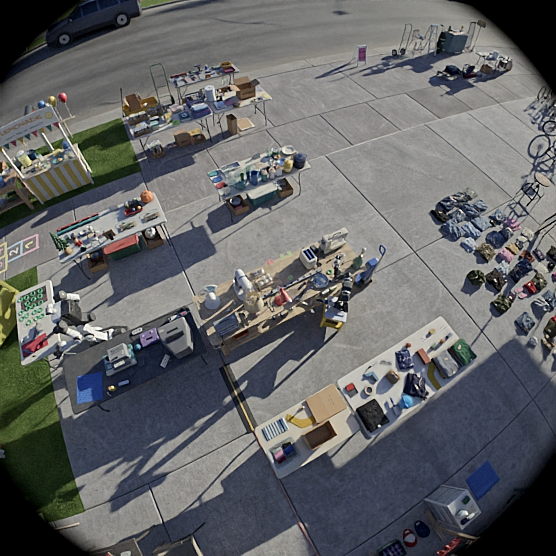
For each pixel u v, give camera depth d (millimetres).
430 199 6123
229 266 5214
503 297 4893
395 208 5965
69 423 3854
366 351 4472
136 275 5100
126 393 4107
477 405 4042
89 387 3441
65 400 4013
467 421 3933
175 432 3868
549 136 7827
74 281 5022
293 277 4129
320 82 8572
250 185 5205
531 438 3744
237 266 5216
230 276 5111
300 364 4365
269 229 5646
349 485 3564
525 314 4731
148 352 3688
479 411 3997
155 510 3370
